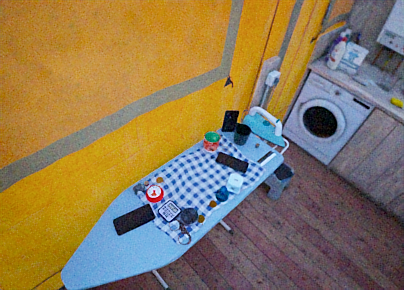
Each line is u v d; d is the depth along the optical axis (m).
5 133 0.574
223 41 0.982
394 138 1.584
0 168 0.621
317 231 1.818
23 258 0.953
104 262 0.796
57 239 1.054
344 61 1.785
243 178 1.082
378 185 1.859
